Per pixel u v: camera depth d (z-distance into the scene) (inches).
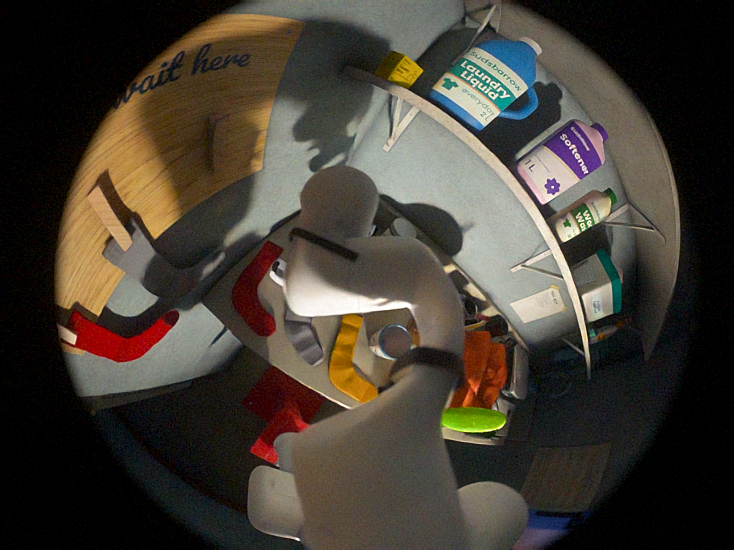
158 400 16.54
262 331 14.30
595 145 3.57
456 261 27.26
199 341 15.13
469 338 26.50
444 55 6.64
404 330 17.51
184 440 15.67
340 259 5.46
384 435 2.04
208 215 8.12
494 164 7.93
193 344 13.86
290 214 19.60
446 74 5.90
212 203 7.80
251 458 24.51
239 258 15.57
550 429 24.80
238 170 7.40
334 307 5.81
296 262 5.28
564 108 4.97
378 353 16.34
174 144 2.52
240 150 6.32
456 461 40.22
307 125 9.54
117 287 2.64
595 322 18.50
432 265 5.45
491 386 23.44
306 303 5.49
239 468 20.61
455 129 7.40
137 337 4.16
